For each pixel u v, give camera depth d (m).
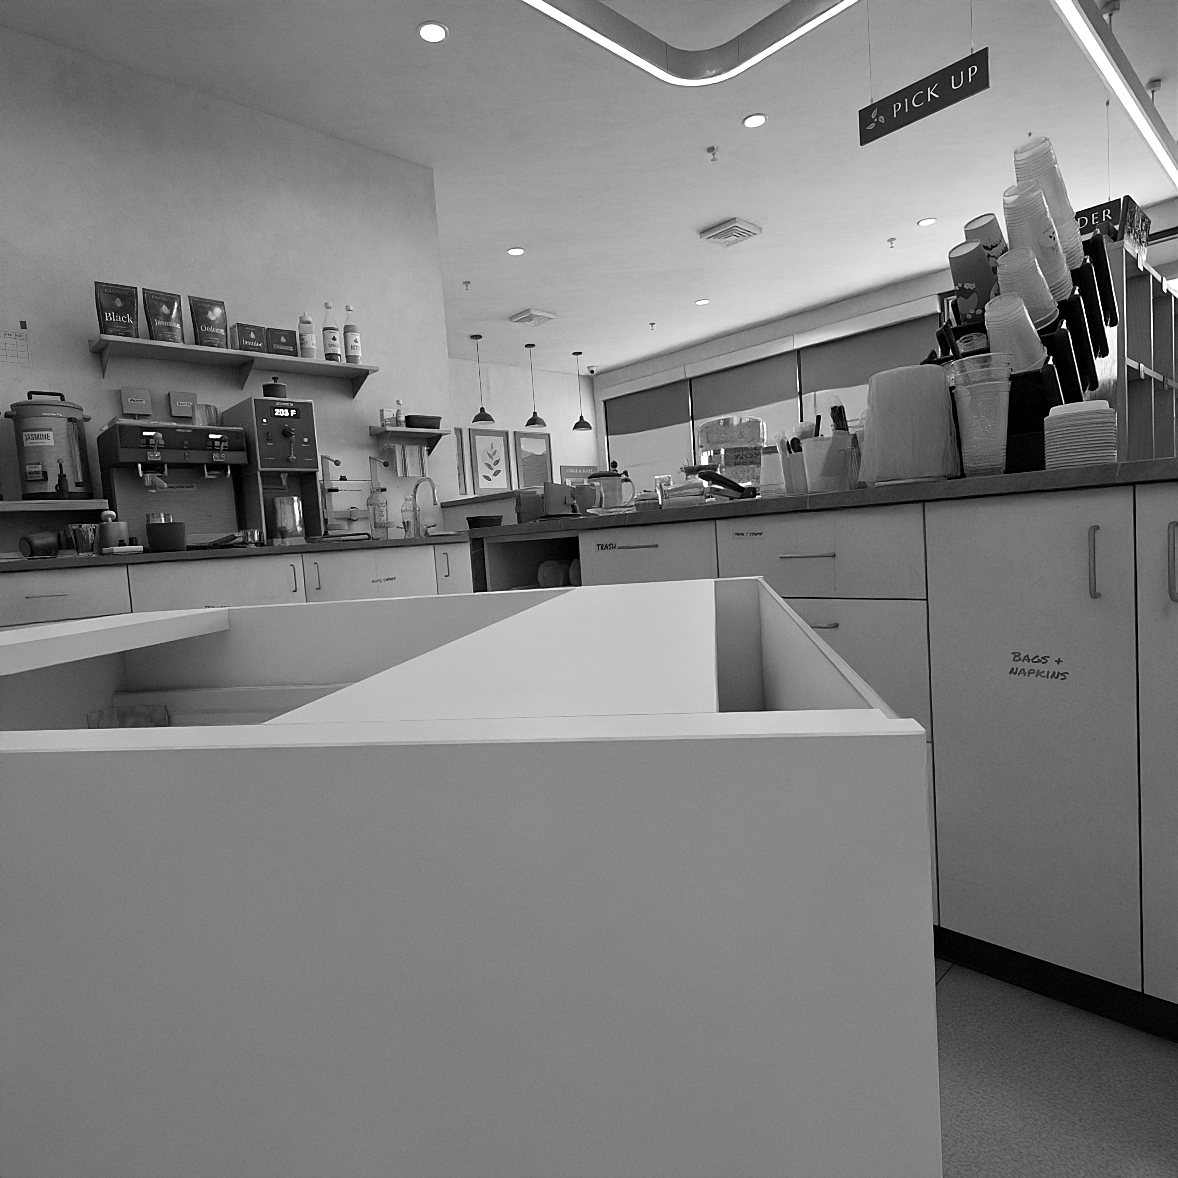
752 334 7.701
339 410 3.662
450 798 0.132
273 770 0.138
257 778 0.139
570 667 0.198
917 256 5.905
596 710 0.147
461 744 0.131
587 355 8.349
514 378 8.610
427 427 3.831
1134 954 1.123
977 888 1.284
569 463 9.206
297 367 3.404
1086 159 4.444
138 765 0.143
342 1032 0.140
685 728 0.129
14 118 2.782
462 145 3.802
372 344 3.782
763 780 0.122
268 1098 0.144
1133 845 1.110
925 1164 0.123
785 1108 0.126
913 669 1.328
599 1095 0.132
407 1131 0.139
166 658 0.579
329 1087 0.142
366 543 3.052
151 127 3.094
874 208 4.932
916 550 1.303
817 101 3.631
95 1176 0.153
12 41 2.777
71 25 2.781
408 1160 0.140
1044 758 1.187
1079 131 4.104
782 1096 0.126
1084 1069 1.111
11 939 0.152
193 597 2.623
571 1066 0.132
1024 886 1.228
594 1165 0.133
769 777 0.122
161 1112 0.149
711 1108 0.128
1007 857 1.243
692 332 7.693
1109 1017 1.213
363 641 0.549
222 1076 0.146
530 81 3.314
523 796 0.130
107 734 0.156
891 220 5.152
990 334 1.325
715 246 5.399
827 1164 0.126
